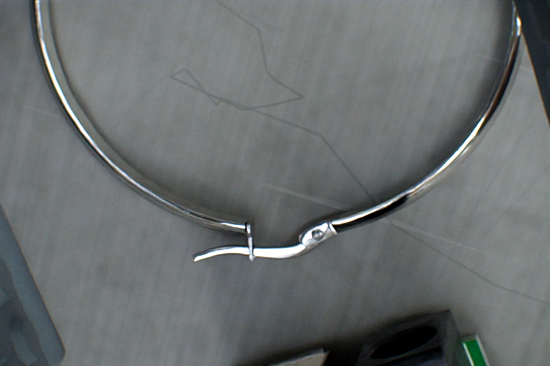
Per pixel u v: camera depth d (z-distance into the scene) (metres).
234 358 0.123
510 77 0.108
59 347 0.072
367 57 0.113
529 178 0.113
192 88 0.118
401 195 0.113
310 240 0.116
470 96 0.112
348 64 0.114
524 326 0.116
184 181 0.120
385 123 0.114
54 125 0.122
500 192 0.114
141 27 0.117
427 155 0.114
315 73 0.115
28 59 0.121
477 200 0.114
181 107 0.118
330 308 0.120
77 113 0.119
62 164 0.123
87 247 0.124
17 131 0.123
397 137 0.115
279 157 0.117
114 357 0.127
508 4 0.109
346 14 0.113
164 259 0.123
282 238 0.119
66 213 0.124
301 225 0.119
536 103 0.111
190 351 0.124
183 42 0.117
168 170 0.120
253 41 0.115
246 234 0.118
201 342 0.124
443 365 0.104
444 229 0.116
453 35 0.111
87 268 0.125
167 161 0.120
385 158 0.115
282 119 0.117
